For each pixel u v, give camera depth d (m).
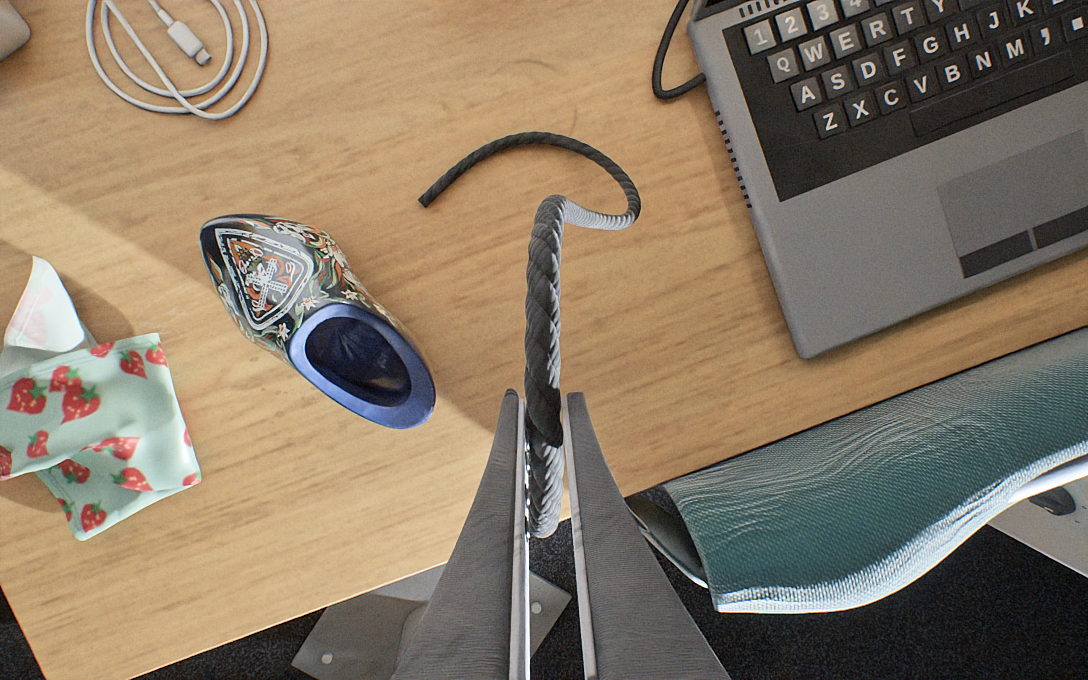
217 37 0.367
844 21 0.376
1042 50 0.386
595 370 0.404
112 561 0.395
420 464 0.402
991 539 1.258
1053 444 0.334
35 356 0.368
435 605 0.083
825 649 1.256
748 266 0.404
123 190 0.372
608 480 0.104
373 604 1.165
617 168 0.368
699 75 0.379
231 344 0.386
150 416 0.371
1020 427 0.342
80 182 0.370
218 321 0.384
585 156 0.380
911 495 0.331
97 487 0.386
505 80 0.381
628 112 0.389
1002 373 0.397
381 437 0.399
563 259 0.395
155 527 0.394
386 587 1.163
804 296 0.393
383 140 0.380
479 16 0.376
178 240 0.377
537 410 0.123
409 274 0.389
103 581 0.395
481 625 0.079
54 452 0.359
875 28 0.377
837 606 0.329
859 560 0.320
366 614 1.166
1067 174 0.396
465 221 0.389
